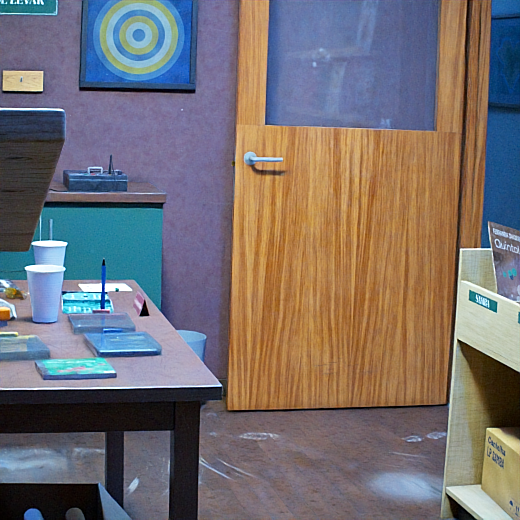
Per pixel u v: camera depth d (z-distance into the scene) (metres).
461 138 4.878
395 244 4.887
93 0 4.713
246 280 4.785
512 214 7.165
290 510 3.743
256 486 3.962
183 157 4.907
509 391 3.677
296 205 4.780
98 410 2.288
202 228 4.970
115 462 3.425
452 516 3.698
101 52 4.752
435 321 4.973
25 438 4.372
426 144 4.851
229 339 4.813
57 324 2.789
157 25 4.789
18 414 2.252
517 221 7.098
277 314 4.831
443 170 4.882
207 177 4.943
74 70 4.750
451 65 4.823
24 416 2.256
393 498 3.877
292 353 4.868
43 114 0.725
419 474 4.129
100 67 4.761
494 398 3.668
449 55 4.815
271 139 4.721
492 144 7.435
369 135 4.798
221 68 4.889
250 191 4.735
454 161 4.886
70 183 4.422
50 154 0.753
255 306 4.808
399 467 4.204
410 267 4.915
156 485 3.931
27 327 2.741
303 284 4.834
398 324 4.942
